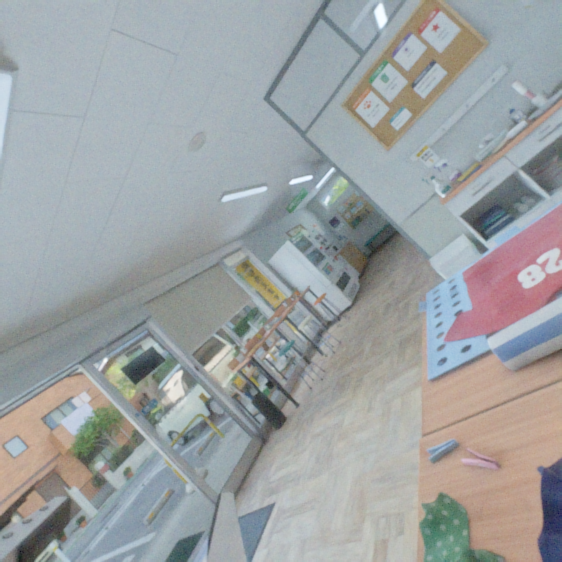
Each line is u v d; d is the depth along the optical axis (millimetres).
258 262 6446
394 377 2678
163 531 4253
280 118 3529
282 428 3817
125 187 2373
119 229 2763
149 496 6979
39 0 1151
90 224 2396
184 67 1912
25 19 1163
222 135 2861
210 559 118
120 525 6942
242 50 2189
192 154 2725
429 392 773
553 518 381
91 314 3566
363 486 1922
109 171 2111
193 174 3008
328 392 3577
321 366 4589
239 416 3967
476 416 603
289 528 2163
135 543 4862
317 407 3480
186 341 4188
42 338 3109
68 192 1978
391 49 2368
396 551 1422
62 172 1823
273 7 2095
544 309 573
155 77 1806
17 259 2091
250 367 8252
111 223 2599
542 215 1018
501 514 435
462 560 402
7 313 2466
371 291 5891
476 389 659
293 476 2686
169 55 1763
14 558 124
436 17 2203
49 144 1624
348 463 2224
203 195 3551
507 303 778
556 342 549
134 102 1829
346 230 9973
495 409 581
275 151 4217
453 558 429
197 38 1819
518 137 1959
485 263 1030
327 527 1884
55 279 2607
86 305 3442
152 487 7576
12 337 2794
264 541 2270
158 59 1728
